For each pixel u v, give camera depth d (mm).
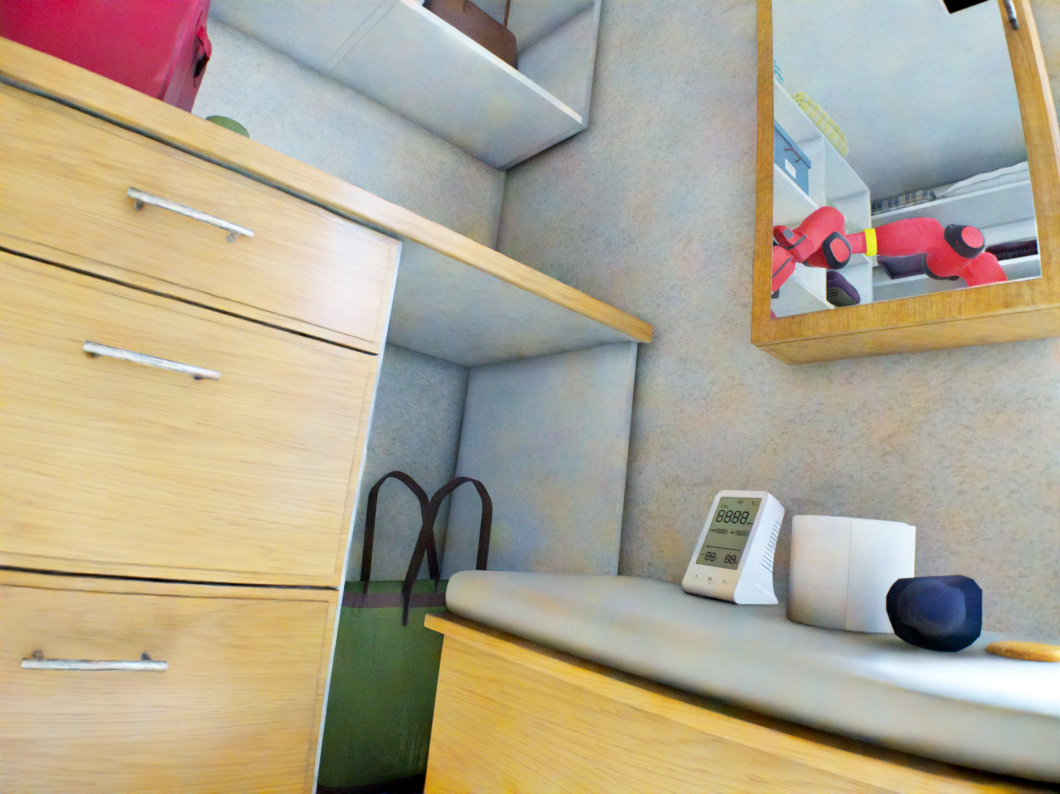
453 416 1470
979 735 310
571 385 1216
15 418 504
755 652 425
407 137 1435
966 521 703
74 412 538
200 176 627
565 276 1358
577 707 538
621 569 1071
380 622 866
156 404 588
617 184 1298
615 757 497
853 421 834
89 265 556
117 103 559
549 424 1238
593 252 1307
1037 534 643
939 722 327
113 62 662
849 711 366
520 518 1240
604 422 1129
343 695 823
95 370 552
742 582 671
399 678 872
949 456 734
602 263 1279
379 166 1380
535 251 1460
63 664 485
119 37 667
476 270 881
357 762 817
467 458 1419
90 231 554
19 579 499
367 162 1359
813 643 437
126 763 537
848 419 840
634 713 494
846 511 815
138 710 551
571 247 1365
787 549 863
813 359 879
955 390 744
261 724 629
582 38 1455
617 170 1308
